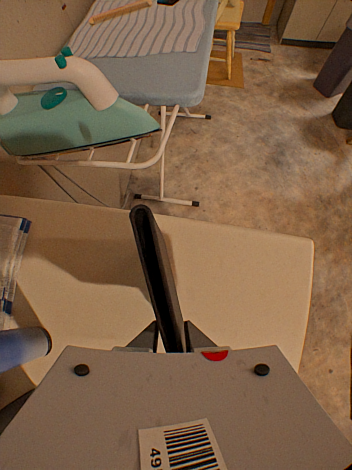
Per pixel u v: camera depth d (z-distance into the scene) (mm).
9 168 424
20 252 241
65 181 674
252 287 211
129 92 306
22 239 245
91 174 839
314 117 1316
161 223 238
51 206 259
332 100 1356
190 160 1284
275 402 52
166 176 1268
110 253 235
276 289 208
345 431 790
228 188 1212
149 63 326
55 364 70
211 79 1485
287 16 1437
